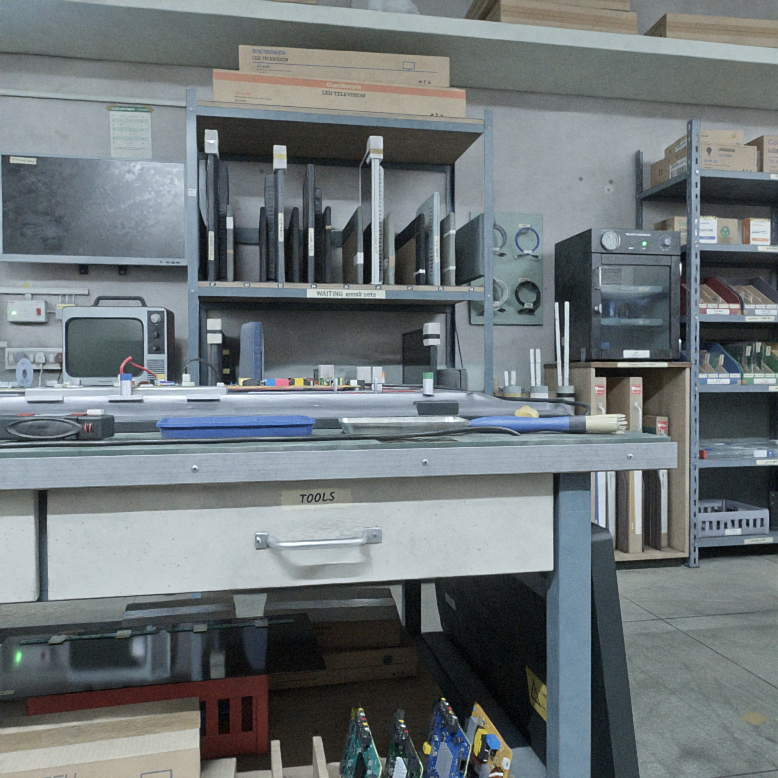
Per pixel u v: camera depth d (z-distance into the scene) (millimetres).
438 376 3163
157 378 1331
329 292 2745
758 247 3197
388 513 800
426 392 1036
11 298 3060
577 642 840
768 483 3774
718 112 3677
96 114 3111
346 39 2926
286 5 2765
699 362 3309
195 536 761
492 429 846
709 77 3317
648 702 1871
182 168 3034
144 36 2894
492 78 3319
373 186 2807
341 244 3303
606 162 3566
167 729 883
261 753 1127
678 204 3645
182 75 3175
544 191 3507
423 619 2510
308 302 3262
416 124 2797
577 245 3201
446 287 2833
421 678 1408
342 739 1174
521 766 1117
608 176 3569
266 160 3239
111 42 2945
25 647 1227
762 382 3262
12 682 1087
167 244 3030
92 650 1212
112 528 745
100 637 1269
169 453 734
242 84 2703
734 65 3189
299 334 3294
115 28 2826
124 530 747
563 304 3348
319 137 3002
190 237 2641
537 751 1142
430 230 2920
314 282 2812
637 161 3562
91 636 1272
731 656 2172
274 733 1195
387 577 801
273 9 2756
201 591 782
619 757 870
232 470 739
